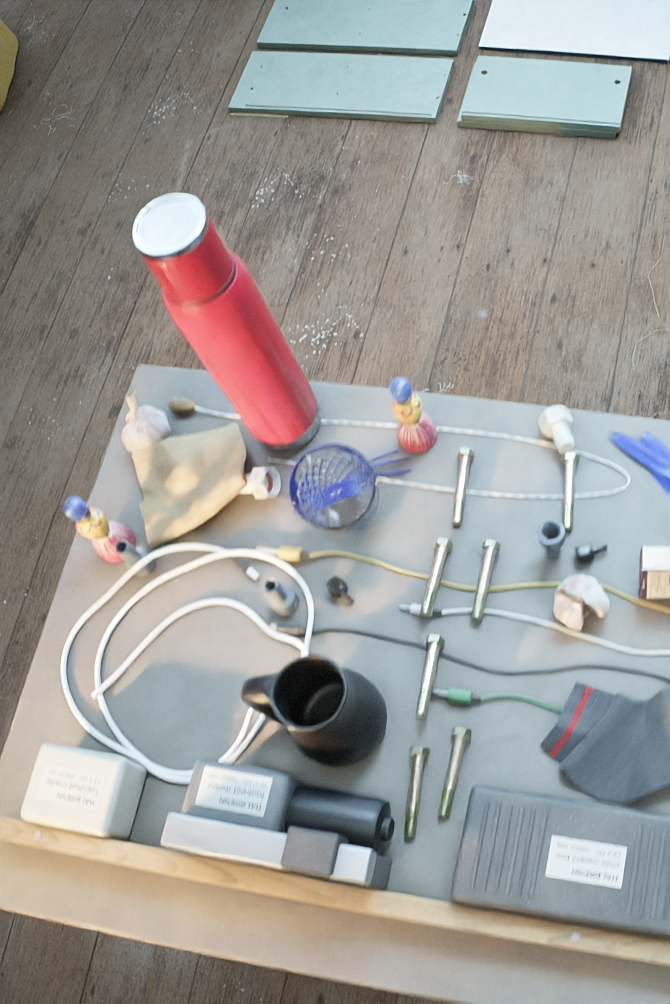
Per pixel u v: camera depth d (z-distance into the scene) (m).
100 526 0.999
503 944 0.907
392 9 2.090
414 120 1.984
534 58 2.037
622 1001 0.885
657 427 1.080
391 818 0.914
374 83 2.012
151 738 0.987
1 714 1.596
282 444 1.071
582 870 0.867
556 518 1.049
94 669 1.015
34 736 0.993
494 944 0.907
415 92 1.997
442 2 2.090
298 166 1.964
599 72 1.971
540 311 1.813
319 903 0.888
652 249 1.849
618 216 1.880
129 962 1.455
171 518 1.050
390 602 1.025
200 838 0.856
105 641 1.020
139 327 1.847
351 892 0.889
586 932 0.869
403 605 1.023
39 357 1.837
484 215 1.895
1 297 1.894
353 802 0.902
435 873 0.931
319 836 0.847
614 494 1.055
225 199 1.945
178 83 2.071
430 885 0.927
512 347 1.789
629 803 0.945
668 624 1.004
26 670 1.621
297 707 0.969
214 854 0.852
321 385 1.118
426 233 1.887
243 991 1.435
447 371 1.777
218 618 1.028
